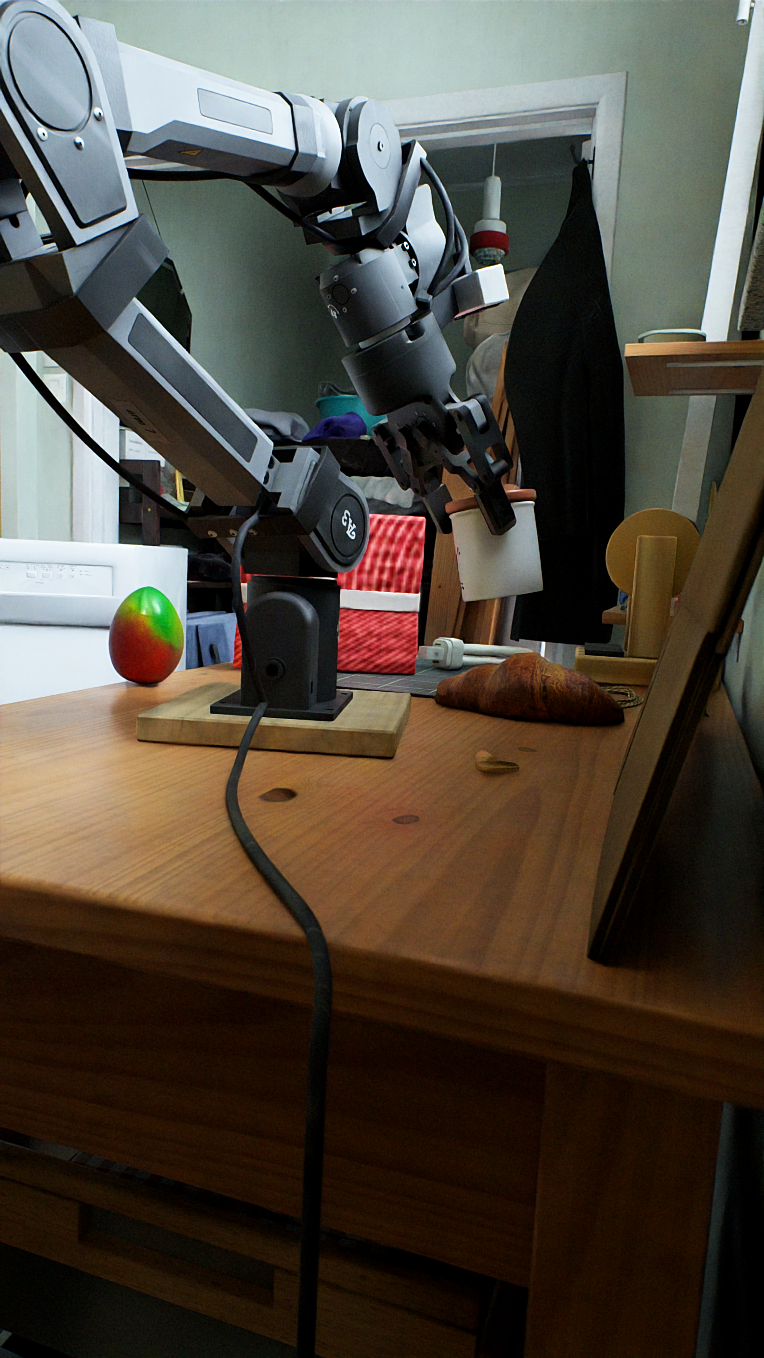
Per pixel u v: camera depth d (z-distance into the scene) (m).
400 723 0.571
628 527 0.938
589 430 1.992
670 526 0.928
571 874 0.343
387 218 0.591
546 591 2.057
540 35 2.004
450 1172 0.321
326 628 0.584
